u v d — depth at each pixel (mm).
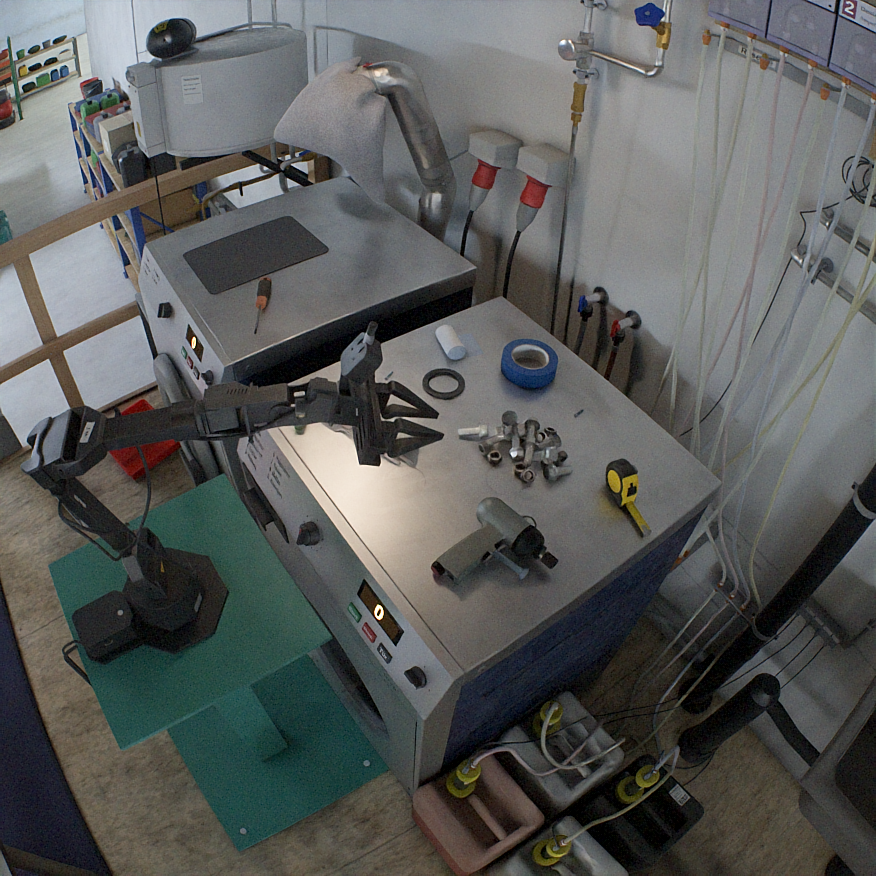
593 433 1277
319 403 787
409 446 843
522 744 1473
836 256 1016
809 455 1289
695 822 1314
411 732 1163
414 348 1428
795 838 1532
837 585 1331
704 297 1263
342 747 1806
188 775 1713
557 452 1187
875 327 1003
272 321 1485
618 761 1439
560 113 1459
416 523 1129
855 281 1001
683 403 1591
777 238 1124
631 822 1356
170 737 1791
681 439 1653
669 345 1546
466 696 1074
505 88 1566
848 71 697
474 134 1639
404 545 1099
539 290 1889
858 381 1093
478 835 1360
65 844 1477
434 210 1847
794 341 1205
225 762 1745
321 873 1543
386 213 1836
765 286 1211
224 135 1880
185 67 1669
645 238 1447
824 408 1202
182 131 1866
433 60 1737
